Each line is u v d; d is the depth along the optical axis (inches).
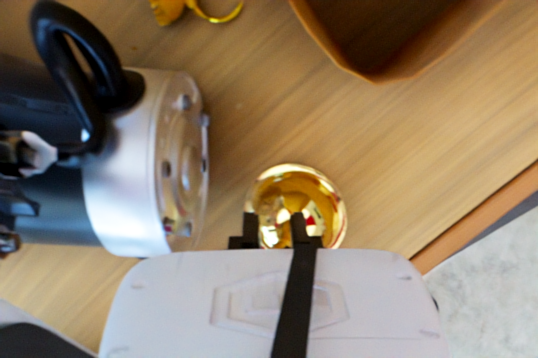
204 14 10.21
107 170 8.46
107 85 8.12
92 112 7.85
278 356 4.67
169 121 9.23
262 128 11.68
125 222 9.03
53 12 7.24
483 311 46.52
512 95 11.80
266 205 11.53
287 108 11.53
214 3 10.35
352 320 5.85
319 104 11.55
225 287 6.21
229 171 12.06
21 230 9.25
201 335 5.36
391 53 11.16
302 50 10.98
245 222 9.20
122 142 8.37
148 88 8.61
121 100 8.30
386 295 6.47
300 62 11.10
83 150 7.78
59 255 12.56
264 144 11.85
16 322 2.14
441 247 13.26
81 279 12.91
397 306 6.28
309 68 11.17
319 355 5.22
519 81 11.67
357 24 10.83
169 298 5.96
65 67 7.60
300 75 11.23
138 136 8.40
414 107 11.76
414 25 10.93
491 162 12.49
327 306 6.11
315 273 6.71
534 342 48.50
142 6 10.26
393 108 11.73
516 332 47.84
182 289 6.13
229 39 10.72
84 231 9.35
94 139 7.81
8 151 6.95
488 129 12.12
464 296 45.61
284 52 10.96
